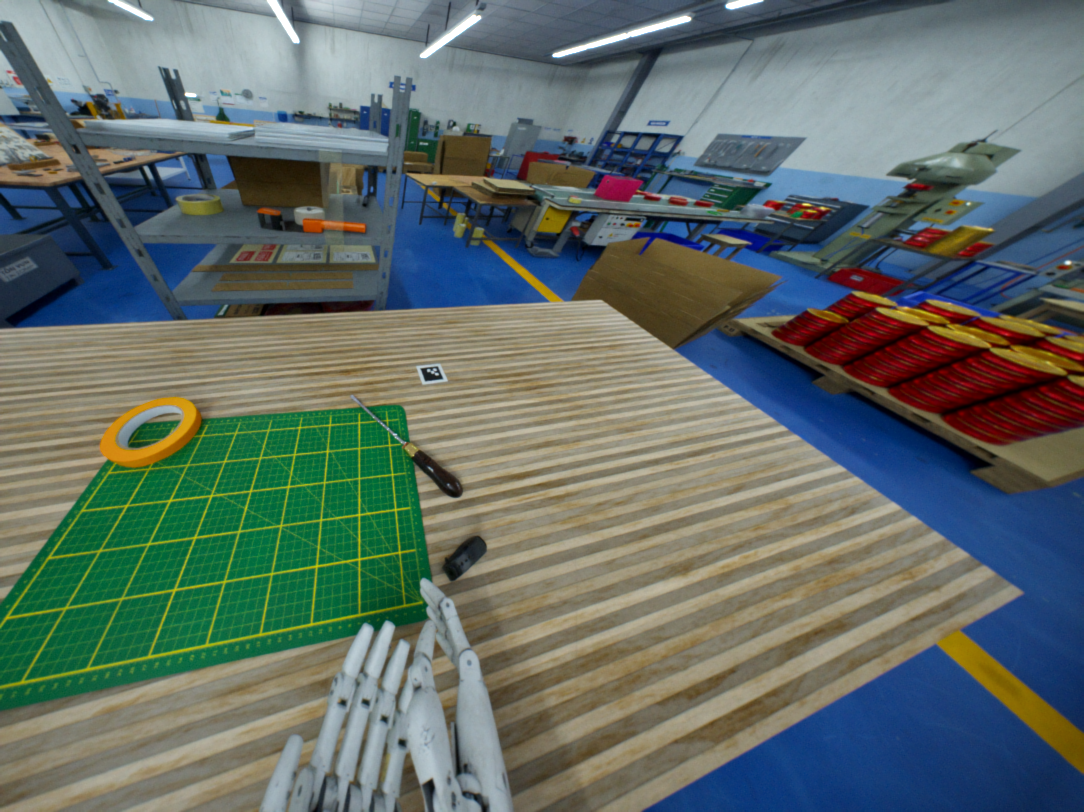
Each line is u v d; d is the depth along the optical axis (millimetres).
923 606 372
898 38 4111
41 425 469
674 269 1693
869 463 1299
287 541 369
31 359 580
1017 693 749
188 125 698
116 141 555
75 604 308
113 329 674
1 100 4605
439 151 4952
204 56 7432
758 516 448
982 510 1159
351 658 234
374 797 197
